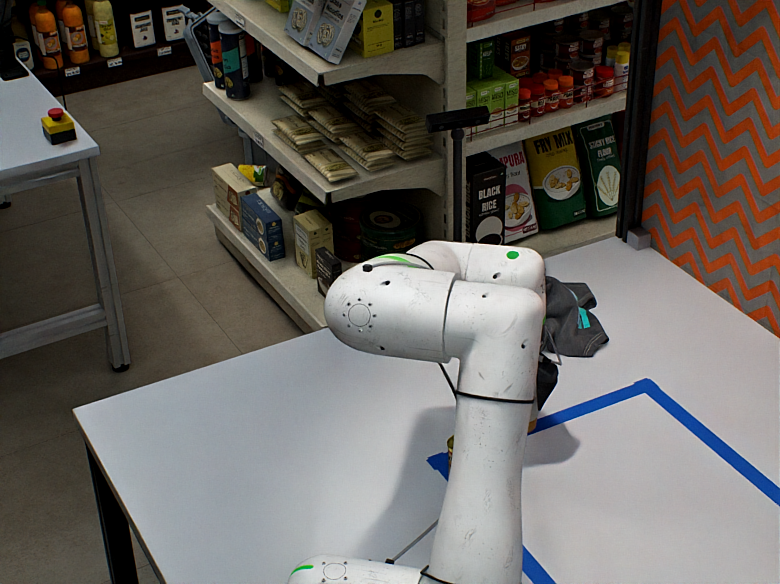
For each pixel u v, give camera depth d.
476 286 1.771
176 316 4.221
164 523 2.282
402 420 2.495
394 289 1.765
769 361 2.619
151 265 4.482
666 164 2.851
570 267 2.926
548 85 4.008
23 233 4.682
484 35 3.731
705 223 2.788
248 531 2.259
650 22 2.738
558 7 3.820
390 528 2.254
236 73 4.139
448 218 3.915
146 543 2.244
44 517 3.464
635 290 2.842
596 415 2.492
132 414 2.535
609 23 4.231
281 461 2.407
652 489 2.319
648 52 2.774
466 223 4.049
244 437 2.467
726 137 2.652
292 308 4.134
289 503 2.313
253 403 2.552
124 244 4.602
